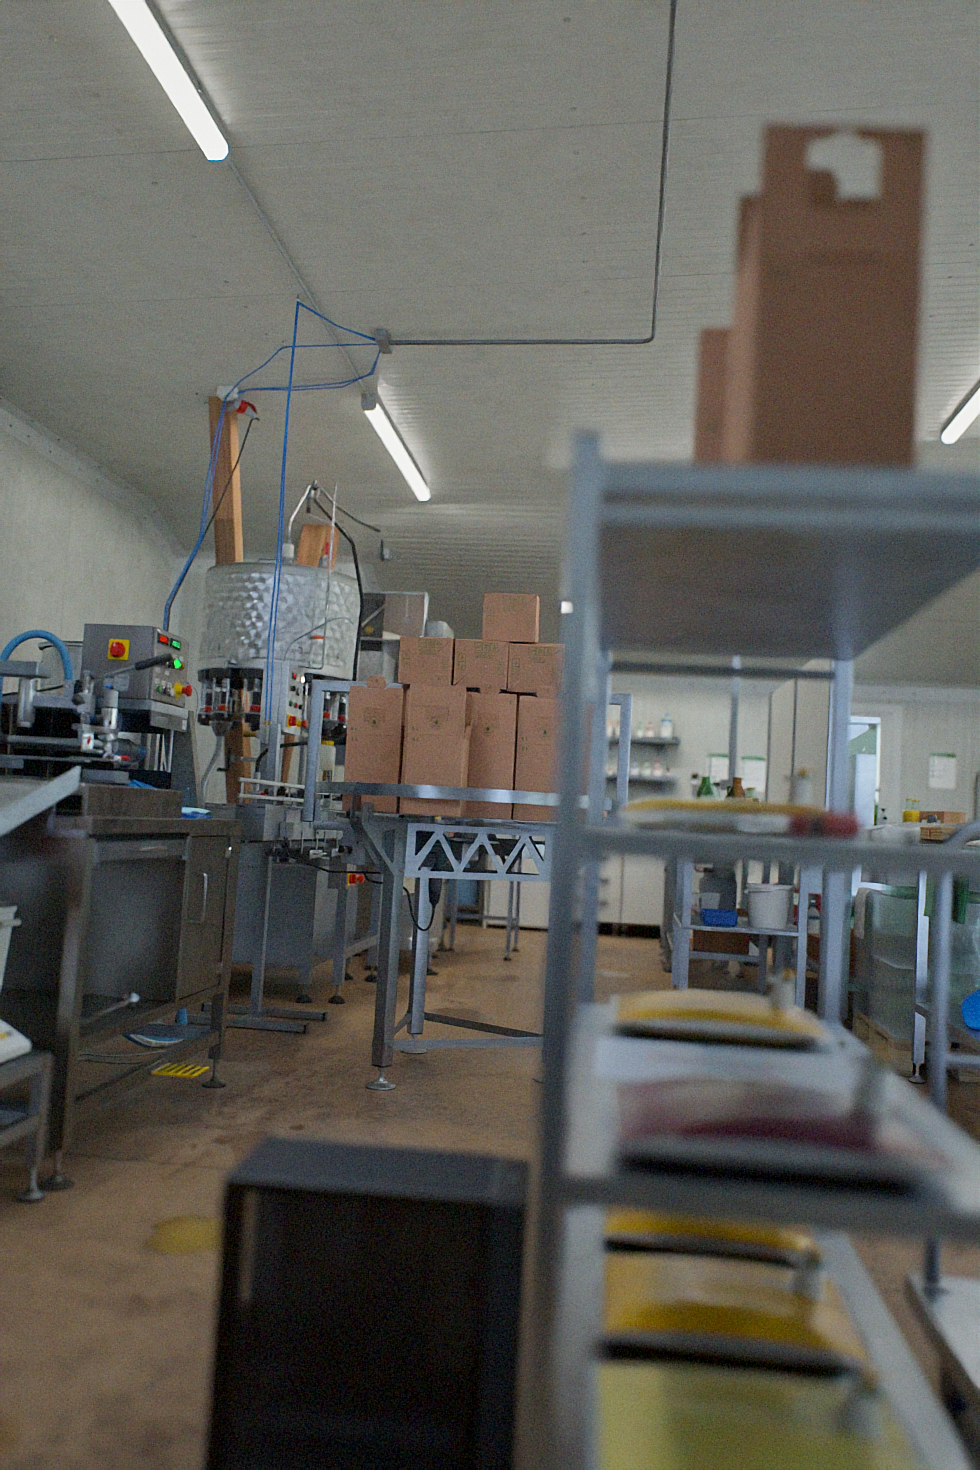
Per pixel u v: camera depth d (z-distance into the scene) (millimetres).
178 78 3480
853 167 4059
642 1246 1975
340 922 5499
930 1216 1138
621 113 3759
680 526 1202
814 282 1288
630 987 6600
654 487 1224
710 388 1618
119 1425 1693
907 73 3550
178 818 3311
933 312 5195
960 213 4357
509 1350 1459
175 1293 2157
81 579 7525
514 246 4633
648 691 10243
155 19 3285
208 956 3587
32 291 5057
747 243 1459
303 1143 1677
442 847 4089
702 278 4887
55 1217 2507
